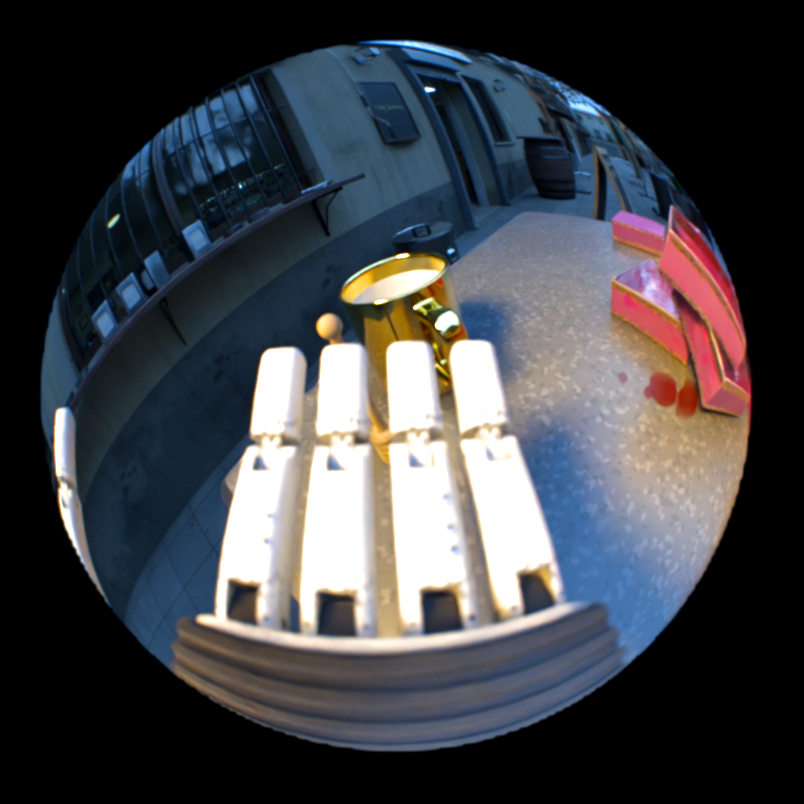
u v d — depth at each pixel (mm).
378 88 1380
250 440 1494
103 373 849
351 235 1755
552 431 188
